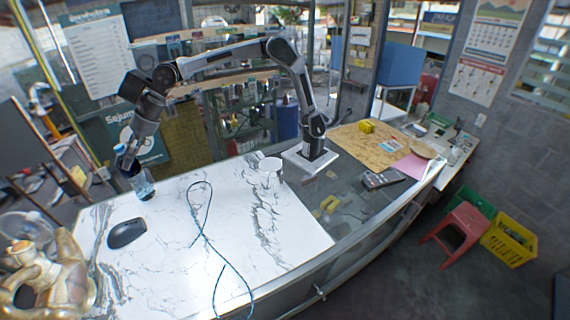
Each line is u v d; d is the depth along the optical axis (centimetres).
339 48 285.9
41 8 53.5
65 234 27.0
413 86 267.8
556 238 76.0
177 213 47.4
